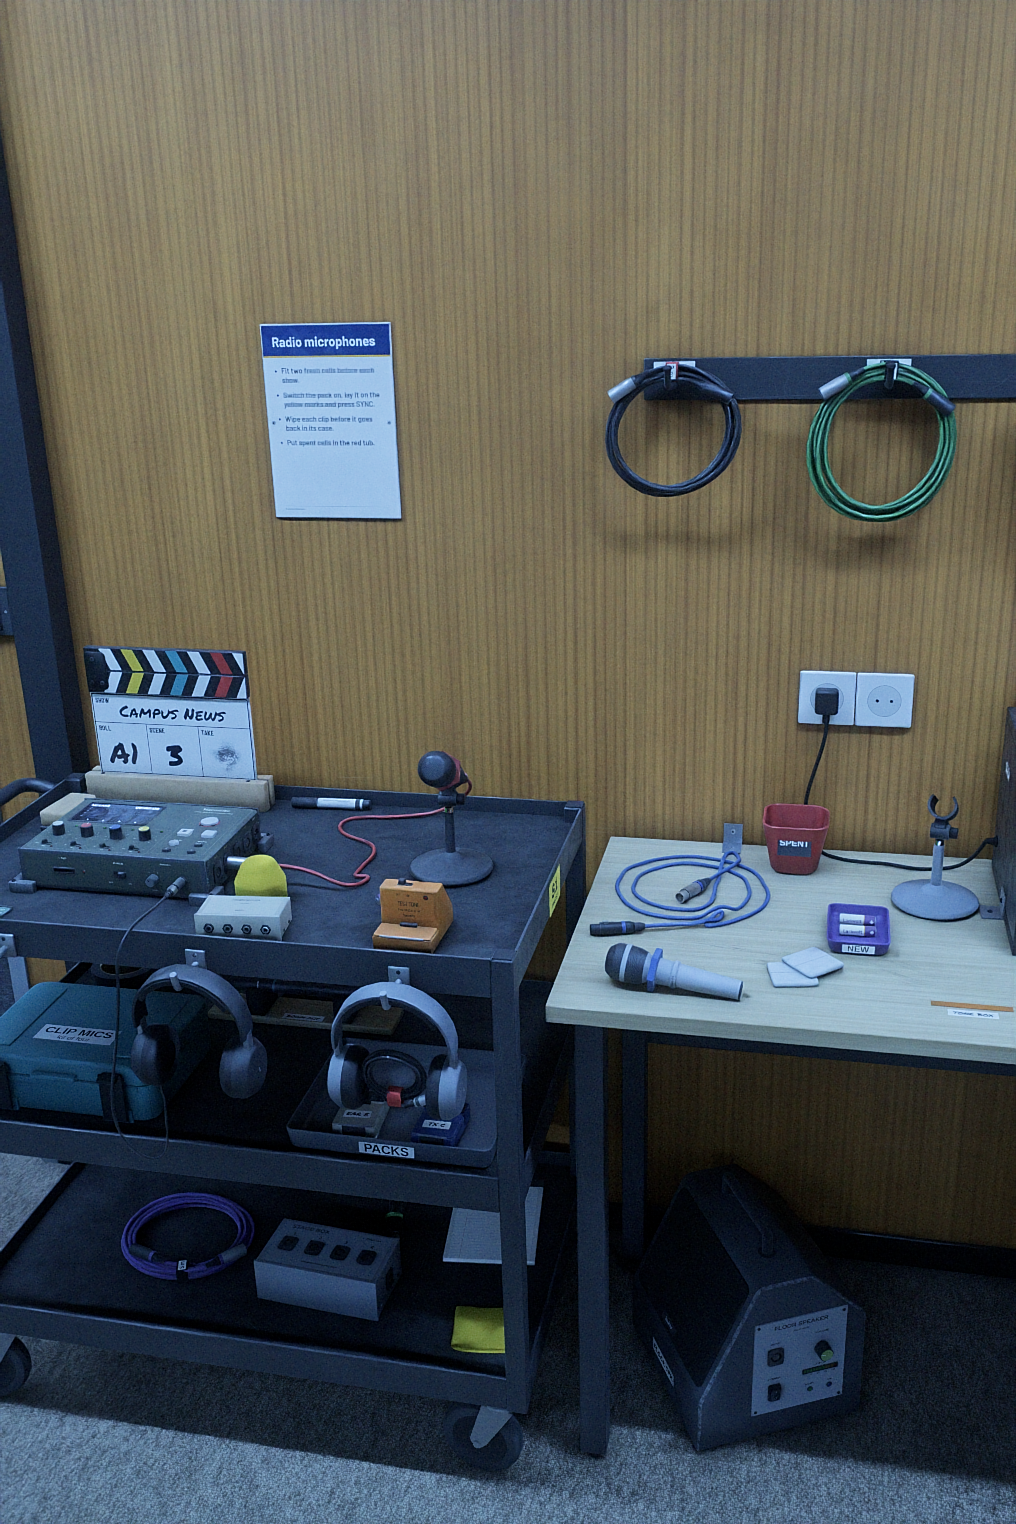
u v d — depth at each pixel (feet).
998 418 6.570
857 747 7.264
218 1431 7.254
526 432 7.071
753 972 6.228
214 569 7.702
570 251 6.725
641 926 6.592
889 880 7.063
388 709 7.767
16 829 7.482
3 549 7.712
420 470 7.258
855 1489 6.808
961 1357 7.581
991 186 6.244
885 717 7.147
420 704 7.715
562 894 7.930
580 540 7.203
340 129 6.760
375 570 7.501
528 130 6.579
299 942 6.194
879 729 7.206
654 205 6.573
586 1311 6.700
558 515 7.183
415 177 6.762
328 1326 7.063
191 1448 7.156
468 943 6.139
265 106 6.799
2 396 7.400
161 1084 6.245
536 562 7.294
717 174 6.469
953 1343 7.677
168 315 7.263
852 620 7.043
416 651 7.611
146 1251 7.466
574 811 7.340
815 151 6.348
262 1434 7.227
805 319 6.603
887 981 6.120
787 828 7.014
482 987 5.878
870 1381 7.442
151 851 6.646
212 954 6.118
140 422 7.500
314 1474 6.983
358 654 7.692
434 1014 5.791
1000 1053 5.629
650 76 6.388
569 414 6.994
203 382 7.347
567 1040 7.259
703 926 6.654
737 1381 6.916
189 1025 7.116
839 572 6.975
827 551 6.952
